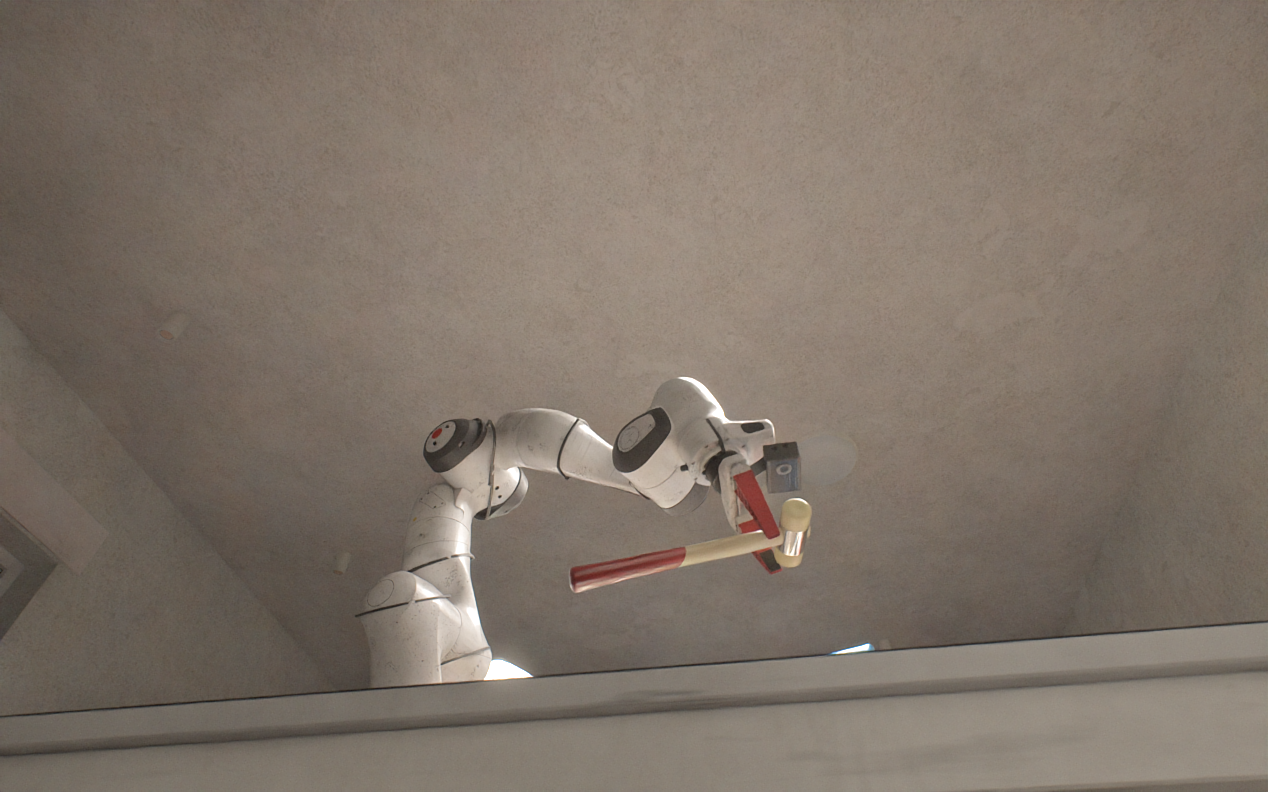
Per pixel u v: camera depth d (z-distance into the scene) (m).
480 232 2.403
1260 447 2.429
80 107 2.138
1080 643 0.355
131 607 3.055
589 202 2.328
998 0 1.932
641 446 1.015
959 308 2.593
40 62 2.054
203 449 3.110
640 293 2.559
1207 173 2.250
